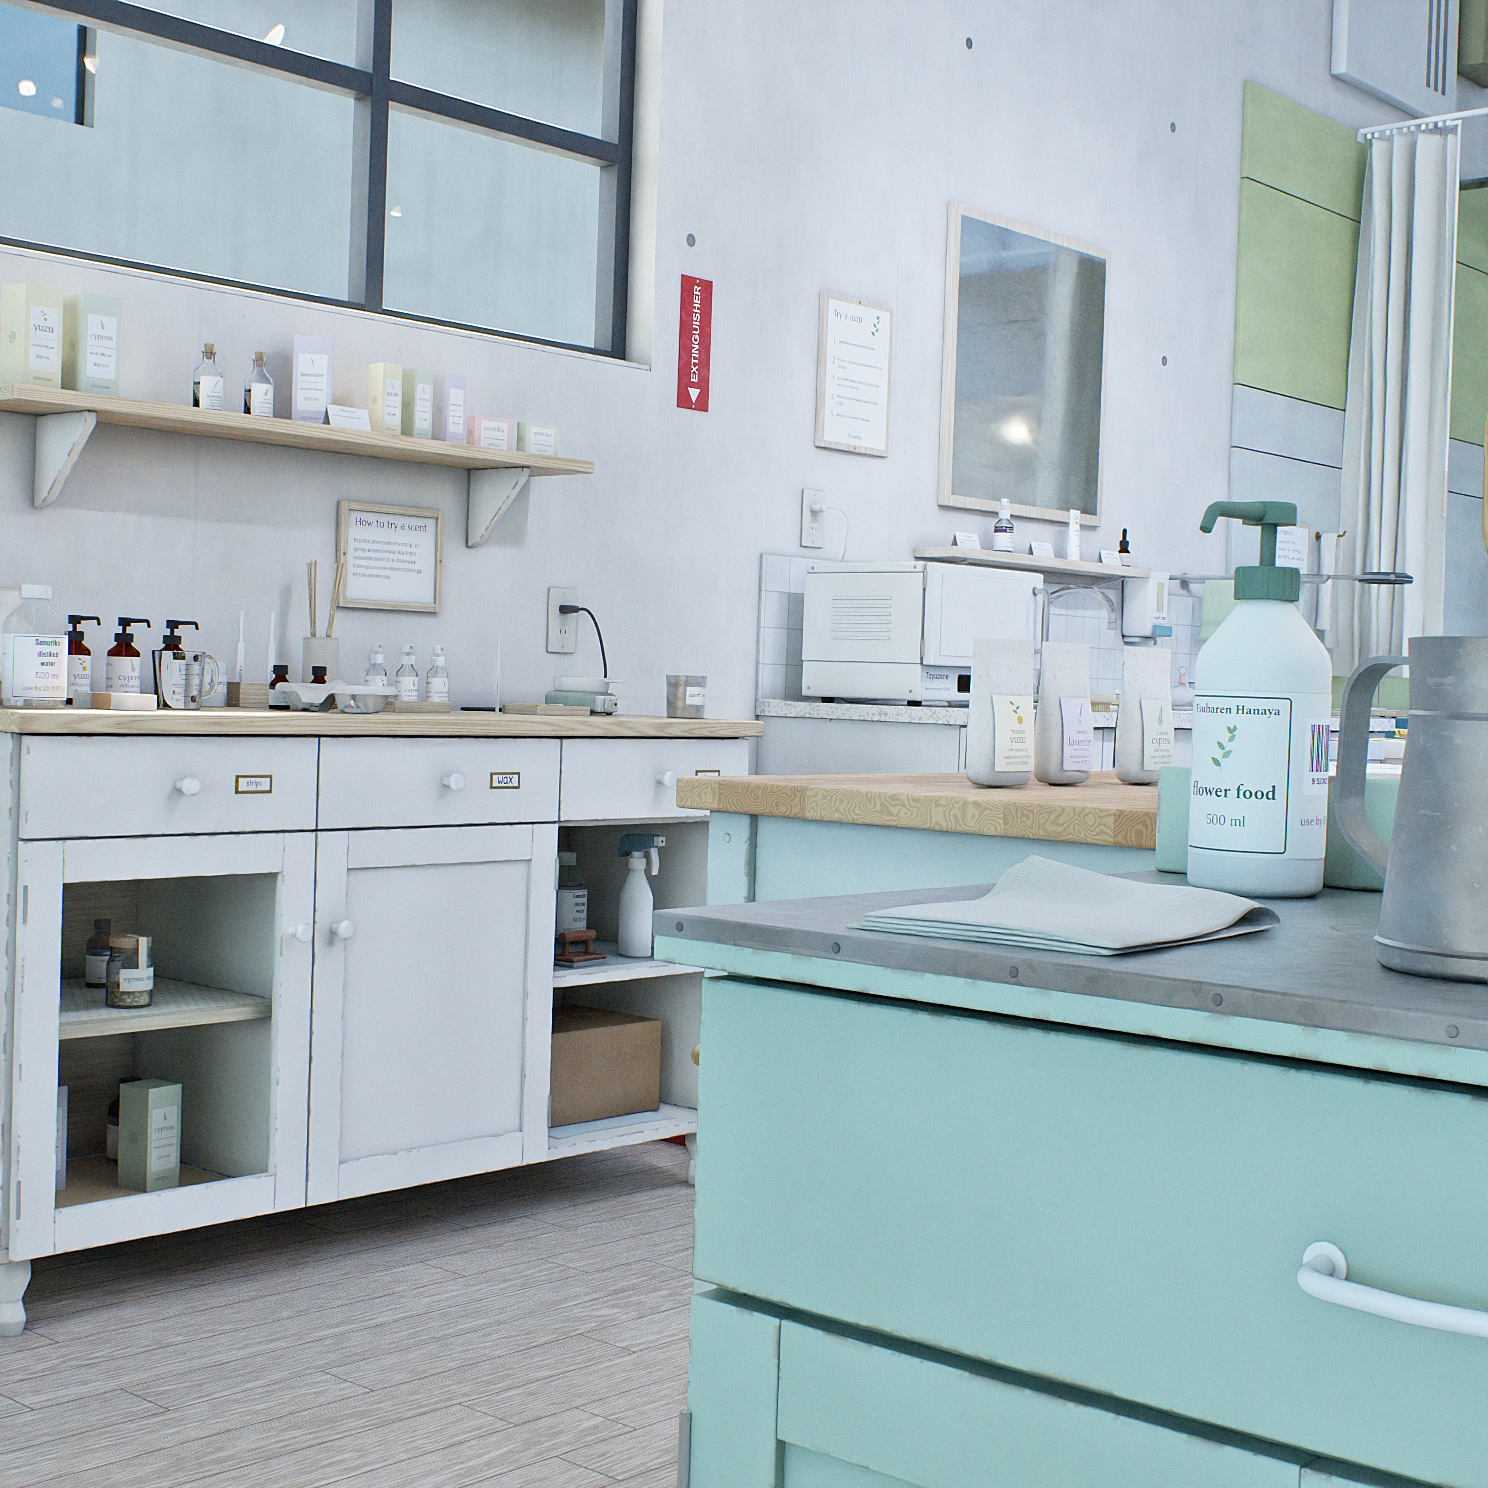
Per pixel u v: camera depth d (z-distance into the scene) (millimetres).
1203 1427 864
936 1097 934
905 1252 945
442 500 3875
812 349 4613
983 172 5041
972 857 2033
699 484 4371
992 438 5077
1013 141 5125
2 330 3160
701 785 2202
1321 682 1198
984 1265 918
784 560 4561
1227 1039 830
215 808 3017
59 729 2816
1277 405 6091
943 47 4908
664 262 4269
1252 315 5965
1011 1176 909
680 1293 3185
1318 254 6234
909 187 4837
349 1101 3223
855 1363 963
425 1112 3333
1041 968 884
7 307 3152
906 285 4844
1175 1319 858
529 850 3462
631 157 4288
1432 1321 748
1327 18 6255
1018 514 5170
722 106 4373
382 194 3834
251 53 3618
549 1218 3599
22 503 3266
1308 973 872
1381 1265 801
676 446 4317
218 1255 3300
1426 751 879
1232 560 5940
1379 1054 789
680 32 4274
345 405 3707
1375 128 6352
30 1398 2629
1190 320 5757
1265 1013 818
